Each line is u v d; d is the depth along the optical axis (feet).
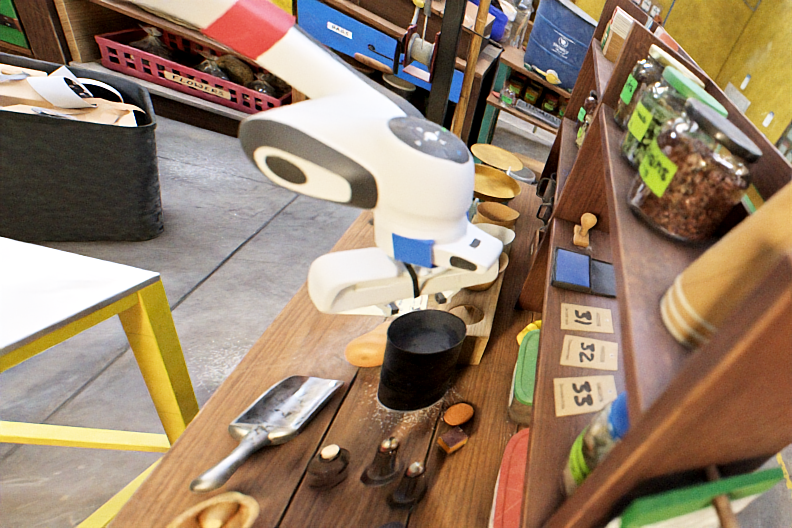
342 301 1.374
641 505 0.712
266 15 1.114
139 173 3.378
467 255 1.481
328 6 4.561
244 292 3.960
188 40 4.966
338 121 1.111
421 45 3.164
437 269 1.564
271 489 1.558
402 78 5.303
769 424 0.844
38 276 1.619
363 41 4.888
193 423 1.556
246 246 4.279
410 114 1.394
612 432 1.117
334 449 1.551
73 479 2.603
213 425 1.586
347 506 1.656
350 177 1.124
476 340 2.300
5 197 2.996
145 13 4.198
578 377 1.696
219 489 1.477
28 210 3.120
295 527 1.525
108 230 3.514
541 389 1.547
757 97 18.527
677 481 0.912
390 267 1.426
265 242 4.431
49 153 2.971
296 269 4.427
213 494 1.460
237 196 4.608
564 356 1.732
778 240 0.842
